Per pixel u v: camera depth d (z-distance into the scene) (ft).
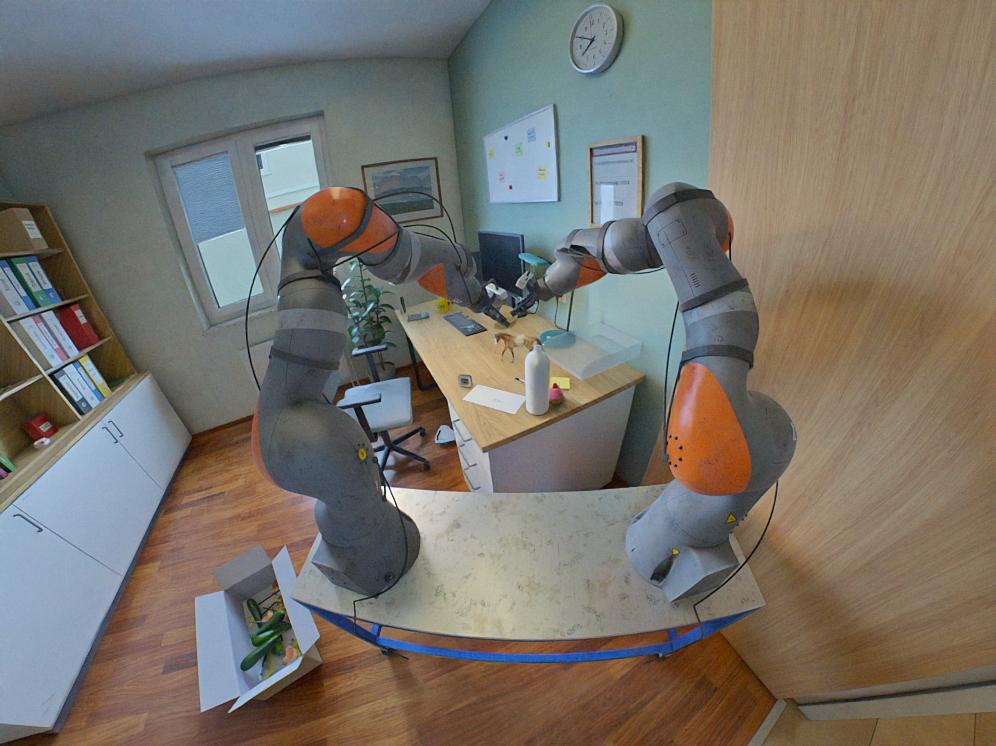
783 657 1.730
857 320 1.186
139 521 3.661
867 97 0.748
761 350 1.946
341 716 2.129
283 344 1.372
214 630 2.365
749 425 1.084
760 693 1.846
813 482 1.603
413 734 2.042
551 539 2.150
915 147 0.662
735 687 1.989
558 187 4.315
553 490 4.156
